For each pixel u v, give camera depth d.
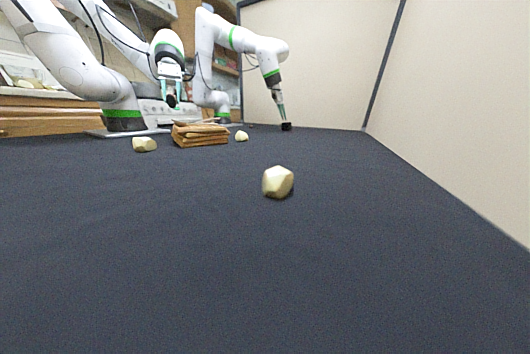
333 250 0.131
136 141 0.391
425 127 0.355
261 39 0.816
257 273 0.110
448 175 0.253
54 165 0.293
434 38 0.417
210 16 0.784
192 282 0.103
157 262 0.115
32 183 0.223
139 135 0.645
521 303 0.098
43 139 0.507
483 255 0.131
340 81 1.157
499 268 0.120
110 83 0.508
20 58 0.916
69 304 0.089
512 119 0.178
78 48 0.428
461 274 0.115
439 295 0.100
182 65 0.559
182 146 0.453
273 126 1.304
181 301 0.092
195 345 0.075
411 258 0.126
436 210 0.194
